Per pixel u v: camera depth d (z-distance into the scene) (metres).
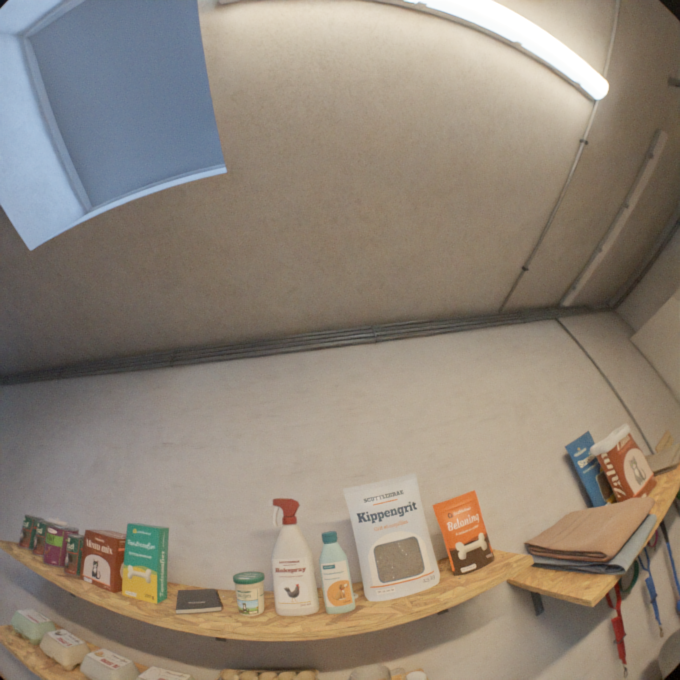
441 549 0.440
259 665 0.229
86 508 0.429
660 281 0.724
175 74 0.426
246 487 0.572
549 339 0.955
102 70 0.282
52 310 0.581
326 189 0.543
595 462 0.451
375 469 0.612
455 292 0.928
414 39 0.244
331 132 0.425
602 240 0.712
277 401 0.773
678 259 0.541
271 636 0.195
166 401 0.757
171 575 0.365
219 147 0.681
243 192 0.509
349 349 0.933
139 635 0.212
